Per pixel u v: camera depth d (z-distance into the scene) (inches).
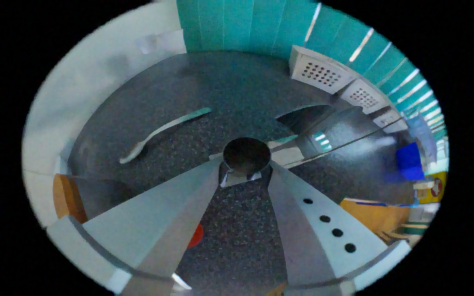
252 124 6.47
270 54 13.06
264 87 7.85
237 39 10.07
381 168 5.86
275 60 11.16
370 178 5.52
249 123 6.48
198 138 6.07
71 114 3.79
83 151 5.44
